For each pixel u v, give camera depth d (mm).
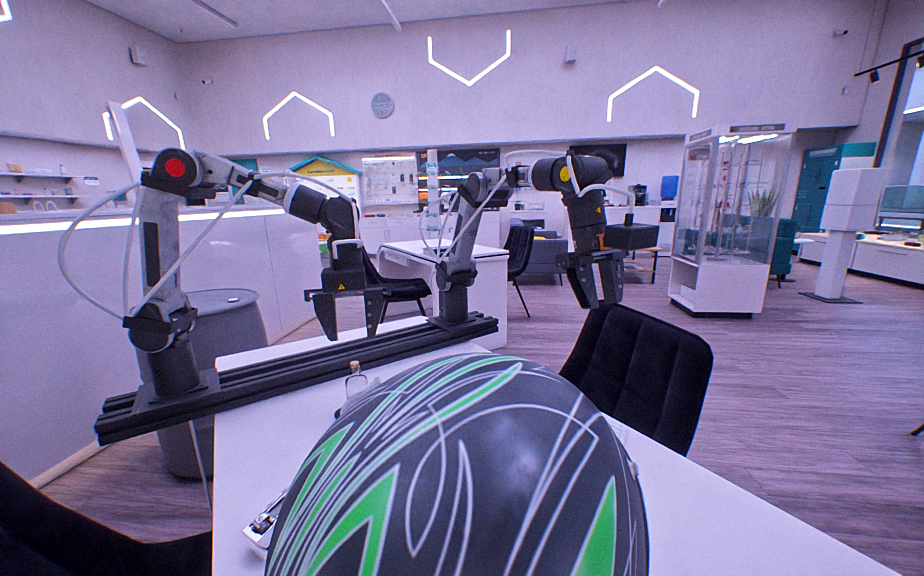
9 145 4817
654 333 854
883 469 1534
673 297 3797
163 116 6538
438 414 224
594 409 273
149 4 5471
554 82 6158
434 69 6355
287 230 3154
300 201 635
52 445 1543
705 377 728
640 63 5924
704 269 3277
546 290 4551
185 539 746
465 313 1024
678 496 482
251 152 7173
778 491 1437
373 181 7371
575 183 578
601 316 1030
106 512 1420
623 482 233
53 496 1506
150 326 620
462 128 6539
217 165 600
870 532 1256
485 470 196
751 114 5897
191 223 2203
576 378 1083
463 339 1011
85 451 1717
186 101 7003
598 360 1023
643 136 6264
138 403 653
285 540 212
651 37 5814
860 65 5549
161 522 1369
